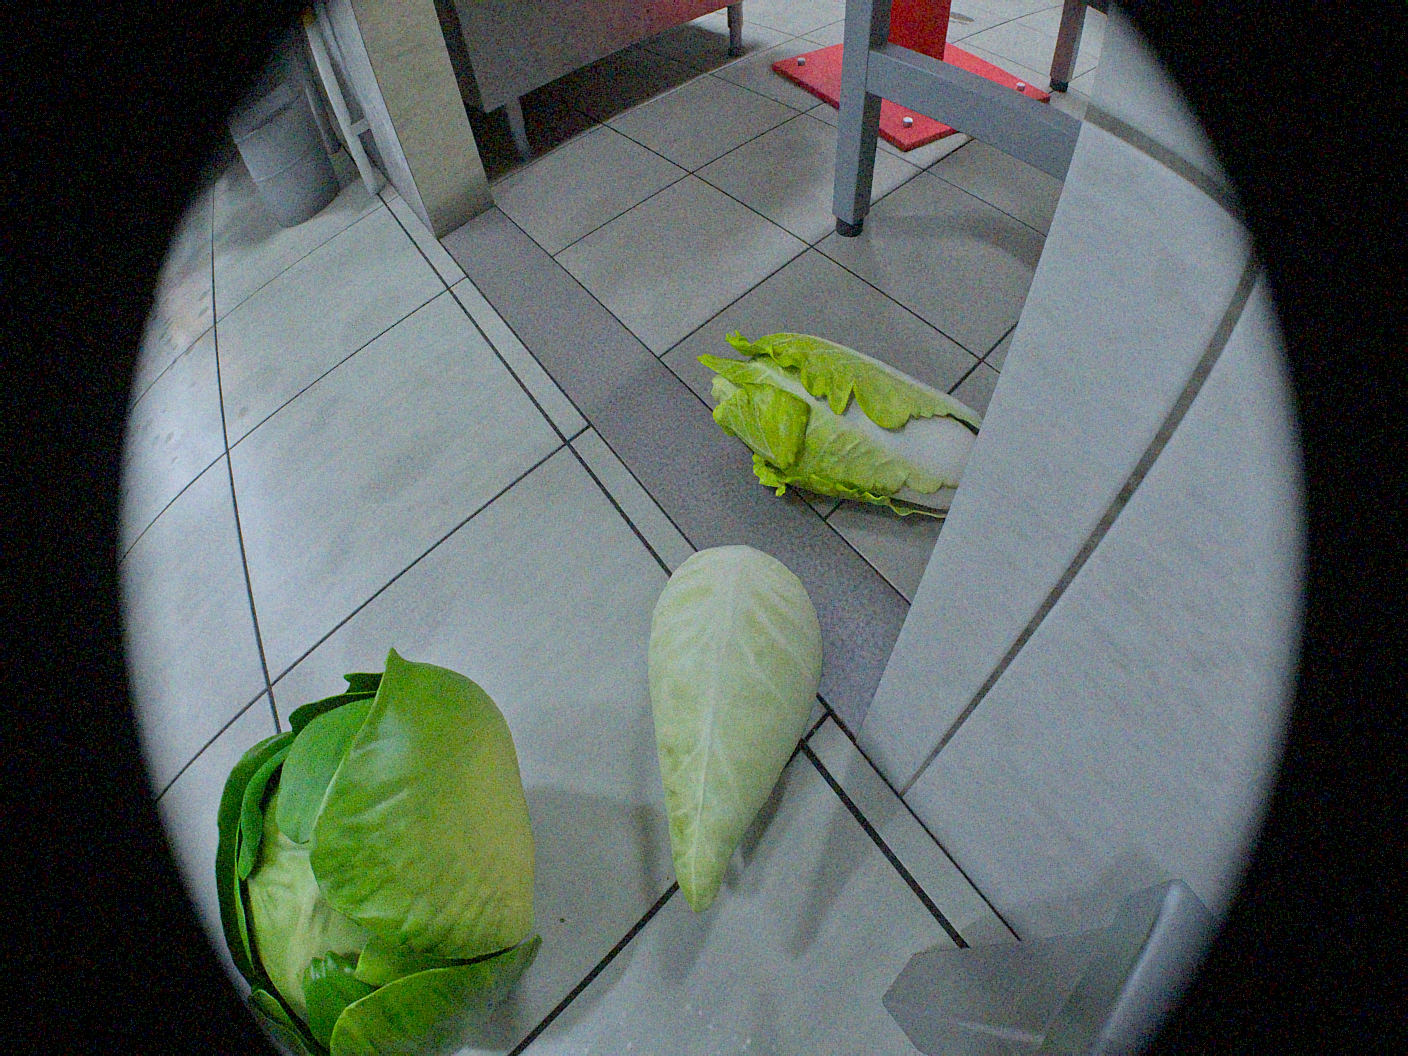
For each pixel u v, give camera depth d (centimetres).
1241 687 14.1
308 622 54.1
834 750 44.0
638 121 105.7
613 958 38.0
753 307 72.4
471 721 30.7
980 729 27.8
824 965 36.7
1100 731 20.4
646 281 77.4
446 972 24.5
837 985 36.0
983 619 23.5
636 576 53.5
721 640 36.0
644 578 53.3
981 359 64.5
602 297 76.4
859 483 50.0
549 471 61.2
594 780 44.3
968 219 79.6
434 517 59.4
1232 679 14.3
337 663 51.4
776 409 48.8
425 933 23.7
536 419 65.5
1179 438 12.9
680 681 36.2
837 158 72.4
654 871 40.7
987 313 68.5
